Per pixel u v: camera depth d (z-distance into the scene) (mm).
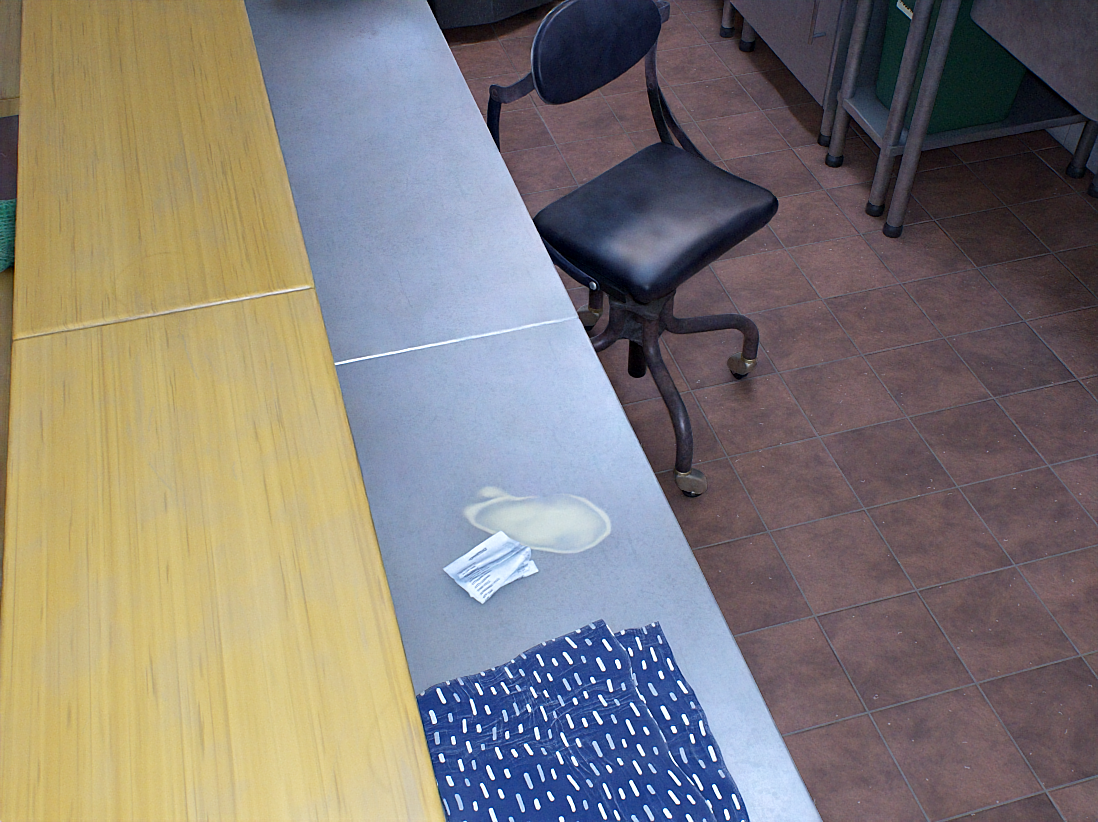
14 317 956
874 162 3122
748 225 2072
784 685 1999
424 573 1108
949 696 1985
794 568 2173
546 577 1105
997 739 1929
